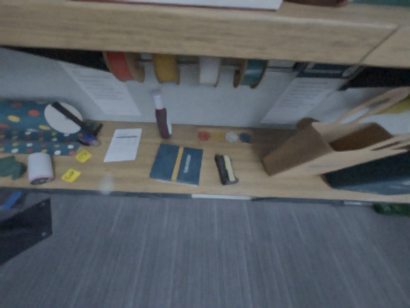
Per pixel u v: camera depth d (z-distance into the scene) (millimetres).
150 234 1069
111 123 626
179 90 464
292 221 1169
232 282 921
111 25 91
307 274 962
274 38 94
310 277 953
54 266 933
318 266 992
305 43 97
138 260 971
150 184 456
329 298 894
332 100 482
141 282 903
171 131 576
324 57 105
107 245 1016
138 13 85
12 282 879
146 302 850
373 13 114
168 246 1027
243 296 883
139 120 634
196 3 91
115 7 83
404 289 935
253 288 908
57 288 871
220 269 961
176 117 603
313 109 527
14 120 414
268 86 437
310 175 482
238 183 471
